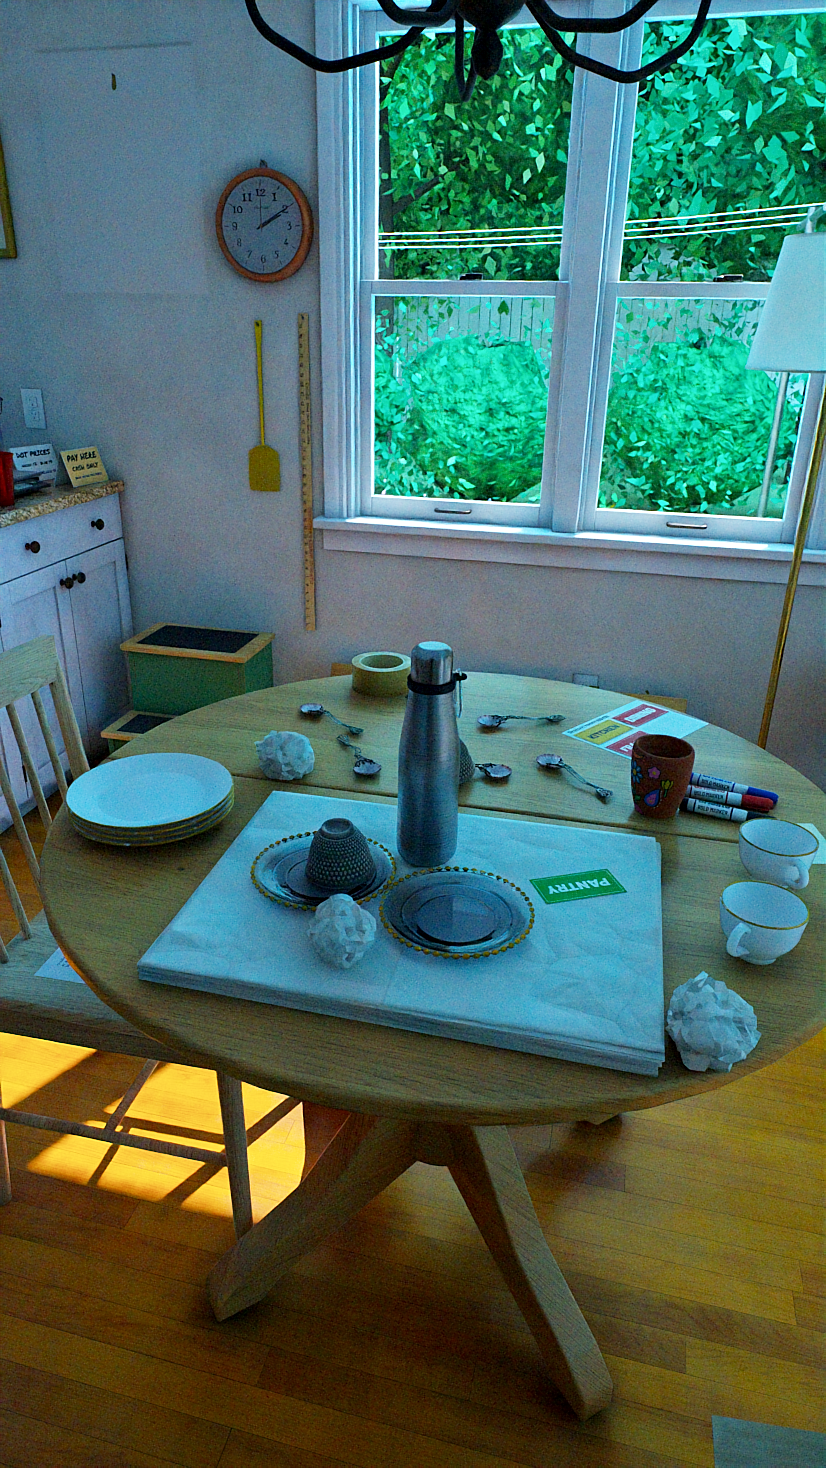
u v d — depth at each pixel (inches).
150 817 45.26
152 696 111.90
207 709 61.13
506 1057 32.50
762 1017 34.61
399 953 36.39
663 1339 53.35
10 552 95.64
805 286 76.53
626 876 41.76
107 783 48.35
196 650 107.74
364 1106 30.98
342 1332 53.42
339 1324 53.84
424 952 35.59
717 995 32.28
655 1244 58.87
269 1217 54.89
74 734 62.59
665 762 46.62
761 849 41.20
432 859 41.71
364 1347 52.66
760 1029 34.02
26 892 93.75
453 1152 55.75
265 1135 66.25
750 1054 32.88
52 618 104.45
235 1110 52.08
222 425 107.73
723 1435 22.05
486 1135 53.23
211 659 106.97
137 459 112.01
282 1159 64.38
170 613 119.19
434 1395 50.36
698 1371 51.74
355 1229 59.50
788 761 106.67
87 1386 50.49
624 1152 65.40
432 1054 32.58
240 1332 53.32
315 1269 56.94
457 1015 33.17
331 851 39.62
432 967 35.63
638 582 102.95
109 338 107.02
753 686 104.30
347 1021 34.05
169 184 98.82
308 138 93.80
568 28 33.06
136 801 46.74
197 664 108.59
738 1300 55.57
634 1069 31.79
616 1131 67.10
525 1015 33.23
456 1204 61.31
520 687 65.79
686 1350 52.80
